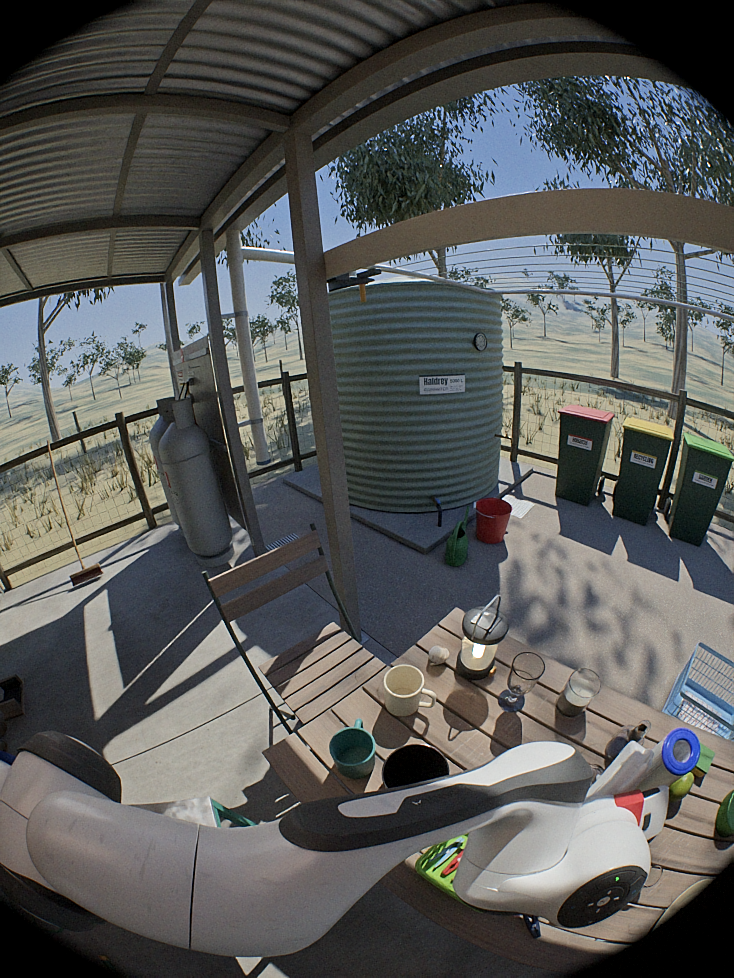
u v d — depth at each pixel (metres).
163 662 1.551
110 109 0.295
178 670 1.507
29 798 0.081
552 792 0.137
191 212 1.335
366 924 0.387
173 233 1.576
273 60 0.329
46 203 0.669
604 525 2.284
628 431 2.046
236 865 0.090
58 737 0.152
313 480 3.597
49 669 1.356
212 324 1.704
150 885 0.055
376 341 2.222
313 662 1.057
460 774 0.182
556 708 0.530
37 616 1.784
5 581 2.024
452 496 2.690
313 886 0.084
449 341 2.167
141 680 1.418
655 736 0.354
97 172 0.656
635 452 2.048
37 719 1.001
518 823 0.134
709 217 0.147
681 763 0.203
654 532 2.037
